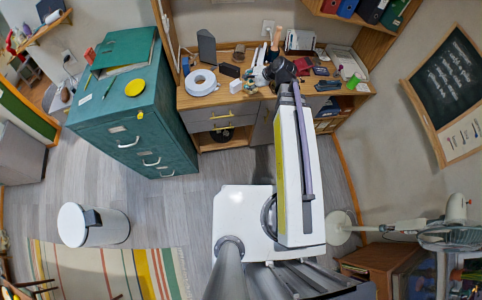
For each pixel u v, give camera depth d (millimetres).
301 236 343
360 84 1076
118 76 632
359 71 1104
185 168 1351
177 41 922
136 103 583
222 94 927
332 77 1065
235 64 1025
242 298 124
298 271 371
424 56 622
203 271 1219
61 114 782
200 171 1544
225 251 325
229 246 382
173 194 1444
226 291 129
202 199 1452
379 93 1070
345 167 1617
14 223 920
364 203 1377
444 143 604
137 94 583
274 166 1616
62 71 766
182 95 908
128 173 1468
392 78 918
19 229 924
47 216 1135
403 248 808
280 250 464
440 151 632
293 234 344
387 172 1097
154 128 742
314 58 1080
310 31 1025
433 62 571
